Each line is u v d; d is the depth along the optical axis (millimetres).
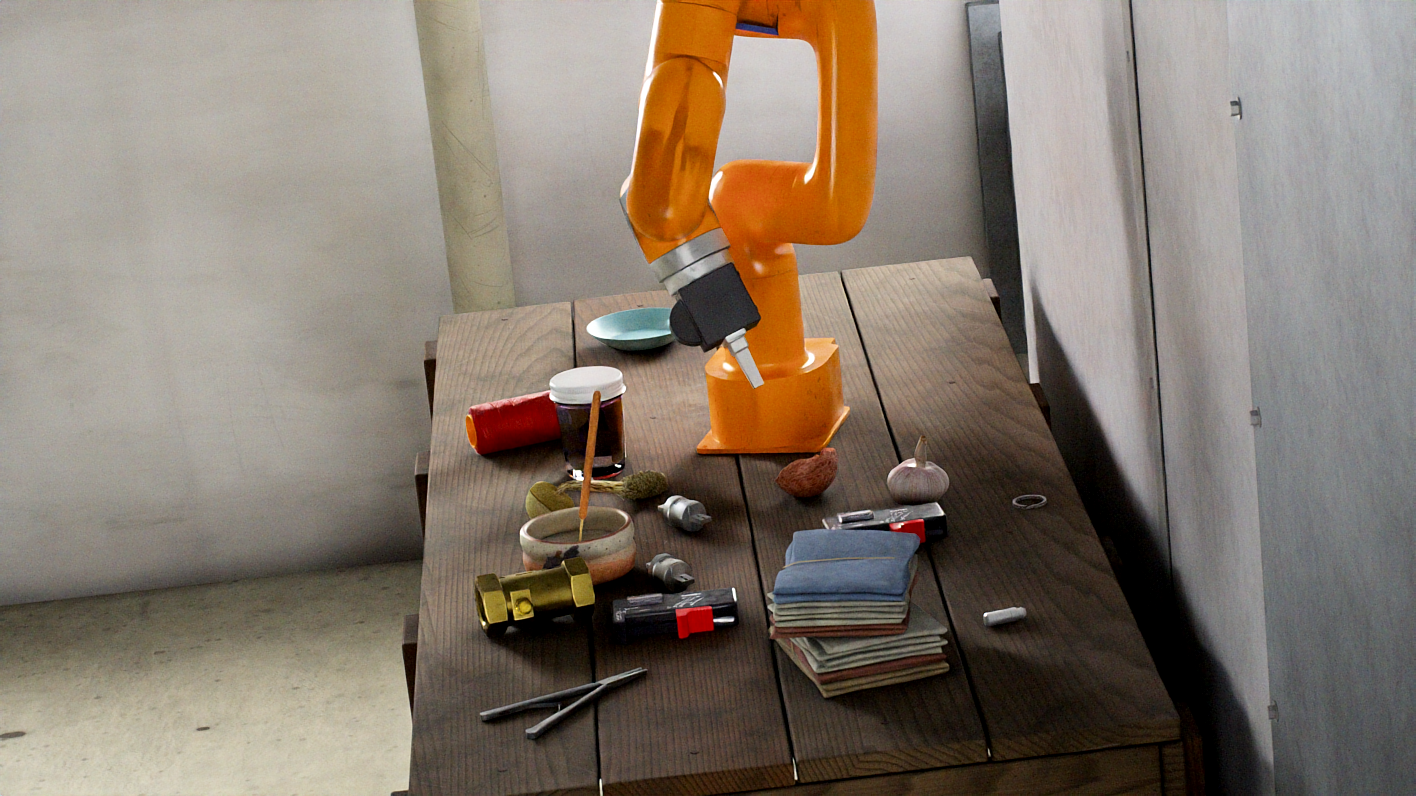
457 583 3489
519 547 3569
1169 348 3283
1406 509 2279
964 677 3142
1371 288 2313
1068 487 3574
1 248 5412
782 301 3749
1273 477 2759
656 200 3551
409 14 5348
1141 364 3478
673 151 3555
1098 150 3614
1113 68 3440
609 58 5381
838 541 3246
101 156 5382
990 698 3092
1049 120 3990
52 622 5472
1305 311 2551
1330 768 2648
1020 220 4404
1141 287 3420
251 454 5519
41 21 5322
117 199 5401
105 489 5522
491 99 5389
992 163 5422
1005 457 3678
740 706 3130
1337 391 2465
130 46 5339
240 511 5542
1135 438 3580
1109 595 3289
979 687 3117
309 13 5340
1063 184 3930
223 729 5001
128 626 5424
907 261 5488
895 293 4271
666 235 3565
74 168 5385
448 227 5264
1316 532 2603
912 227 5474
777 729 3075
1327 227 2436
